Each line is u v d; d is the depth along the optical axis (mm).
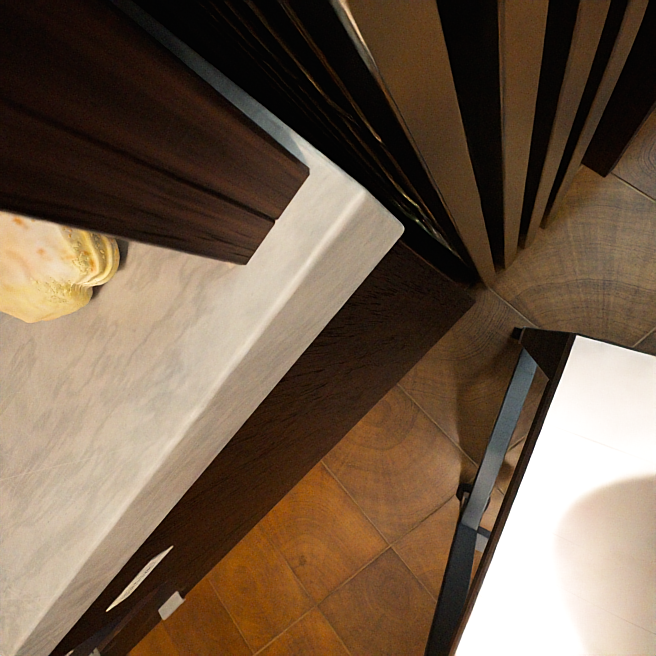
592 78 304
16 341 199
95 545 170
